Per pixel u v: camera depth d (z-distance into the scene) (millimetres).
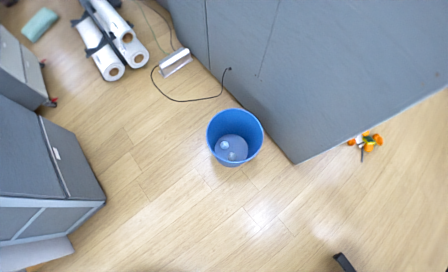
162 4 1489
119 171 1210
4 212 468
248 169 1218
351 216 1130
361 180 1194
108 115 1316
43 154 741
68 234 1086
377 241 1076
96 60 1213
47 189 642
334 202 1158
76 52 1499
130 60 1232
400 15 254
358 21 343
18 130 637
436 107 1375
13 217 525
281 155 1241
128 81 1391
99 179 1193
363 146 1259
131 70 1419
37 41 1588
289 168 1219
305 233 1110
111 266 1044
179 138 1269
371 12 302
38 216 659
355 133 585
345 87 507
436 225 1077
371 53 368
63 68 1453
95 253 1062
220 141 1259
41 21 1532
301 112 786
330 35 435
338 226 1116
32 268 930
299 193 1177
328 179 1199
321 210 1146
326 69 527
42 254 786
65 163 889
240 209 1154
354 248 1072
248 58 847
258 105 1090
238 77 1062
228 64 1052
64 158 906
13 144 568
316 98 652
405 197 1152
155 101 1342
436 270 972
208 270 1055
